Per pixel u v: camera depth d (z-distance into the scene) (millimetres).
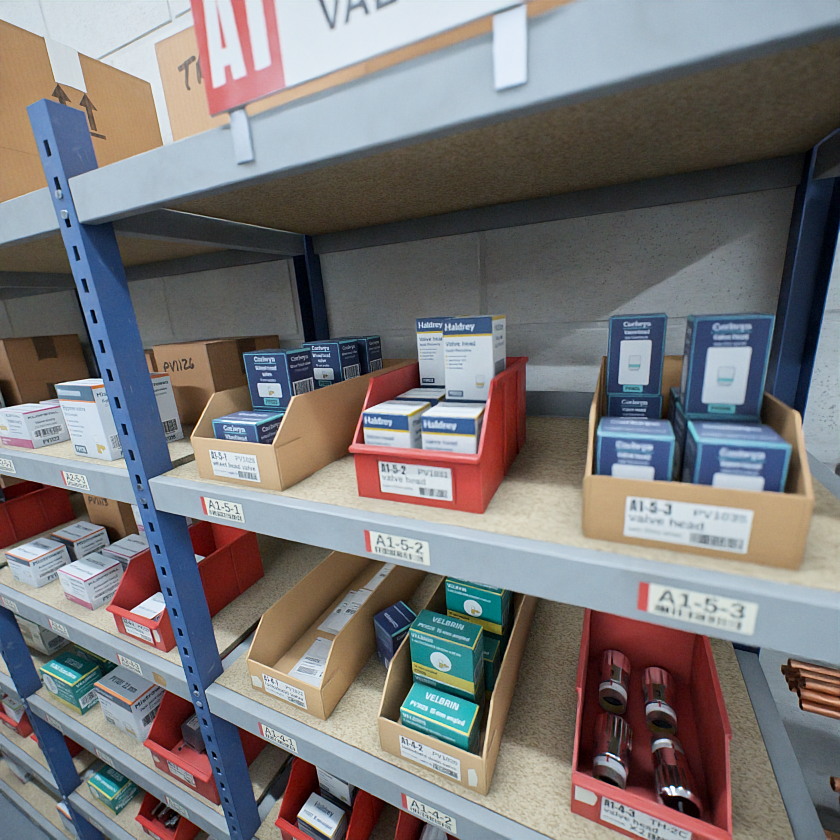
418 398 514
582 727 575
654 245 633
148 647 775
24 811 1546
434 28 273
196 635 659
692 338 370
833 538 342
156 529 600
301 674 678
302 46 313
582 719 586
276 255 902
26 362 1174
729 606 299
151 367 926
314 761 595
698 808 450
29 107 467
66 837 1447
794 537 300
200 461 557
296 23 310
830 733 718
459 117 286
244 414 555
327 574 835
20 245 754
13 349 1148
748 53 225
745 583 298
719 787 443
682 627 318
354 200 602
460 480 418
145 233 560
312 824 744
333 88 317
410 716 534
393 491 455
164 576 628
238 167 373
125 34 940
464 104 283
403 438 447
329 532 453
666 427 356
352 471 554
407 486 446
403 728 534
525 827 474
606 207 625
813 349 558
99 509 1144
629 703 604
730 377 365
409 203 641
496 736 531
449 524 406
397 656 590
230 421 524
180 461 661
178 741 975
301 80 321
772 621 290
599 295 683
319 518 453
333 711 626
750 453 309
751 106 375
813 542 338
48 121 460
